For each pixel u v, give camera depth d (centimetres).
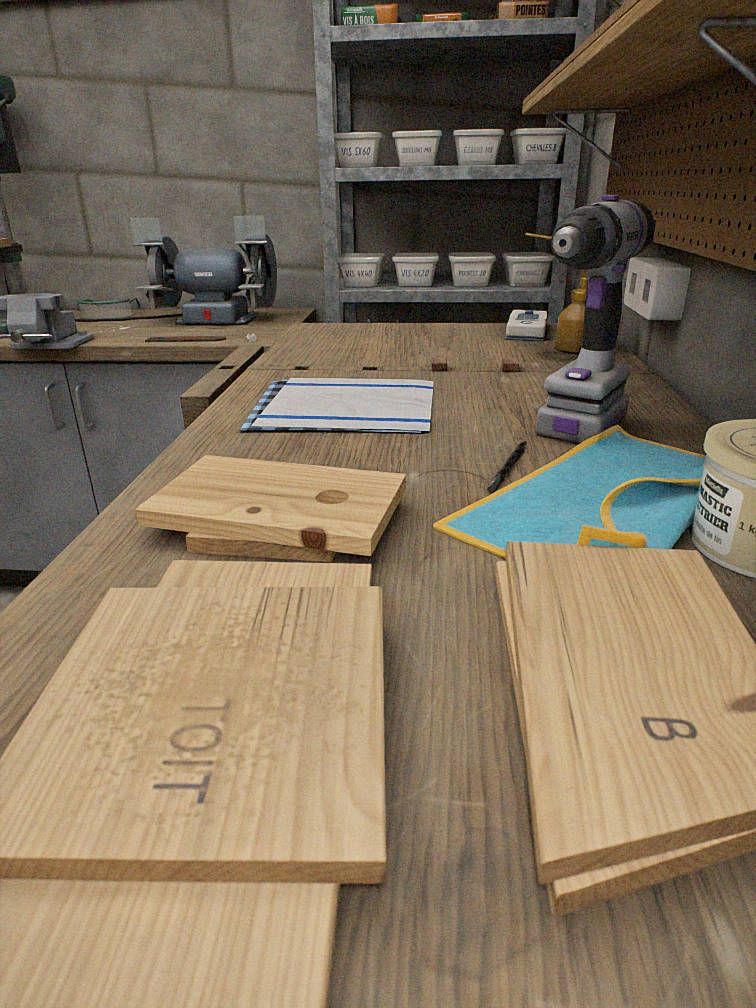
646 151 93.2
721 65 63.6
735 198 64.8
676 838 25.9
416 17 151.3
